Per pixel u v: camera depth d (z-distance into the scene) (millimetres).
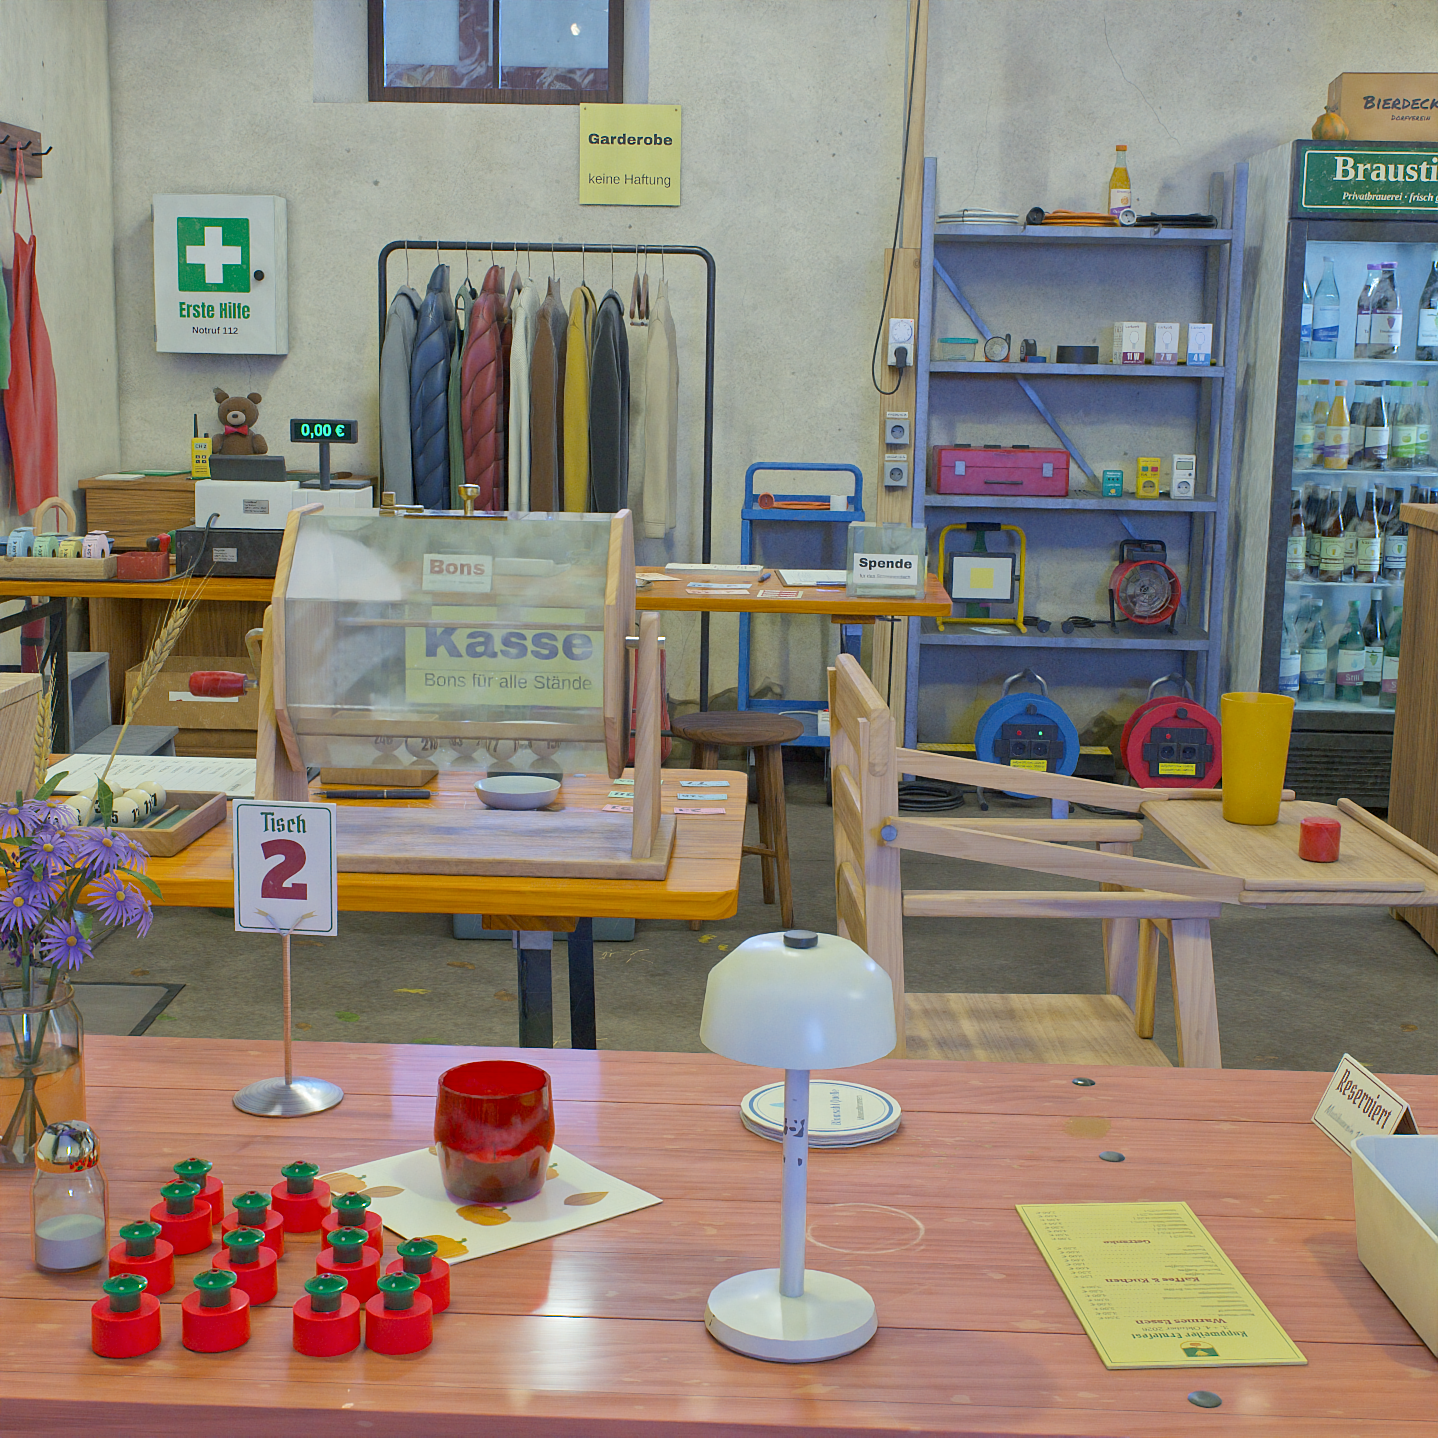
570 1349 1119
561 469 6375
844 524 6652
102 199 6456
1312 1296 1199
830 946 1117
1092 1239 1265
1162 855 5614
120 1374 1083
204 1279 1113
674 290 6550
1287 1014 4285
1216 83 6401
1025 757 6113
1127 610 6670
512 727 2103
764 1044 1079
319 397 6637
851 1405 1066
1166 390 6557
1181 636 6363
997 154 6452
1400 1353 1133
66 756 2647
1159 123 6422
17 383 5599
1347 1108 1436
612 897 2055
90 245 6353
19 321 5581
